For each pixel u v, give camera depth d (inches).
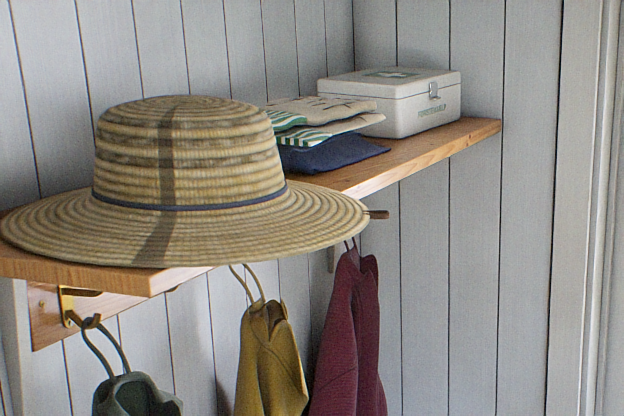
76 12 46.38
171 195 39.31
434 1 67.94
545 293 72.11
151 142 38.99
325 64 67.42
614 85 68.43
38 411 47.20
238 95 58.58
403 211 73.63
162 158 39.05
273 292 64.91
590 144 67.13
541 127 68.31
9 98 43.40
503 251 72.11
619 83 68.44
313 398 69.08
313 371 71.49
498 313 74.11
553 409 74.38
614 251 73.13
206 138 39.23
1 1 42.51
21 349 44.60
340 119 55.28
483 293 73.69
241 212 40.23
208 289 58.29
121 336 51.78
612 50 66.52
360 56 70.87
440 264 74.05
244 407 57.76
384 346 77.87
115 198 40.00
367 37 70.26
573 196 68.64
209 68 55.76
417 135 62.57
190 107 40.28
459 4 67.46
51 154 45.89
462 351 75.81
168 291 51.88
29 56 44.13
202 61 55.11
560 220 69.48
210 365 59.43
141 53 50.56
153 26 51.15
